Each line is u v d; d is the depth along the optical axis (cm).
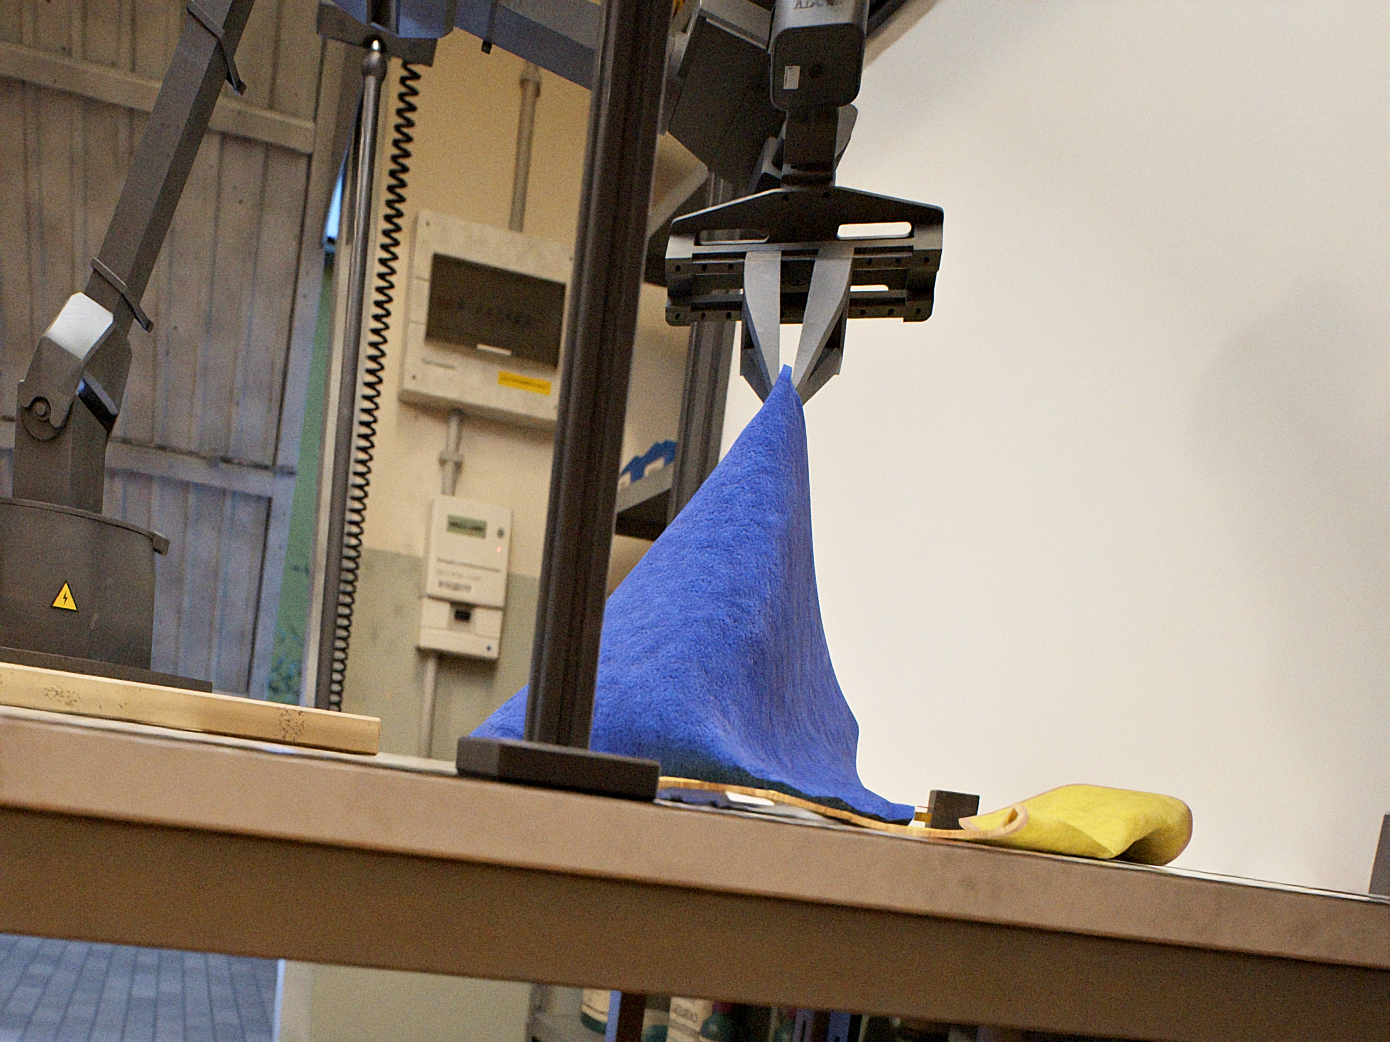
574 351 41.2
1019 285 89.6
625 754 55.6
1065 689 82.7
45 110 211.5
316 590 215.3
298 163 219.6
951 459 96.1
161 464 259.1
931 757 96.3
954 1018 45.4
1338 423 64.6
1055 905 44.4
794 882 41.8
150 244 72.3
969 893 43.5
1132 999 47.2
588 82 73.5
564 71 73.4
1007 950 45.4
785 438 60.5
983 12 95.6
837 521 111.7
